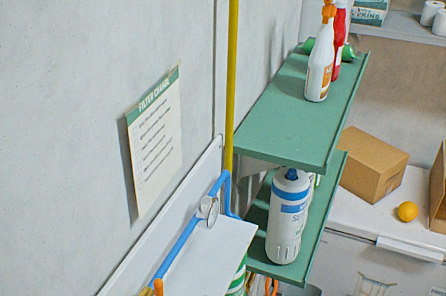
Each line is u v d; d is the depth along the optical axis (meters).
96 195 0.611
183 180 0.852
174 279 0.865
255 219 1.378
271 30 1.225
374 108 2.263
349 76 1.325
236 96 1.076
